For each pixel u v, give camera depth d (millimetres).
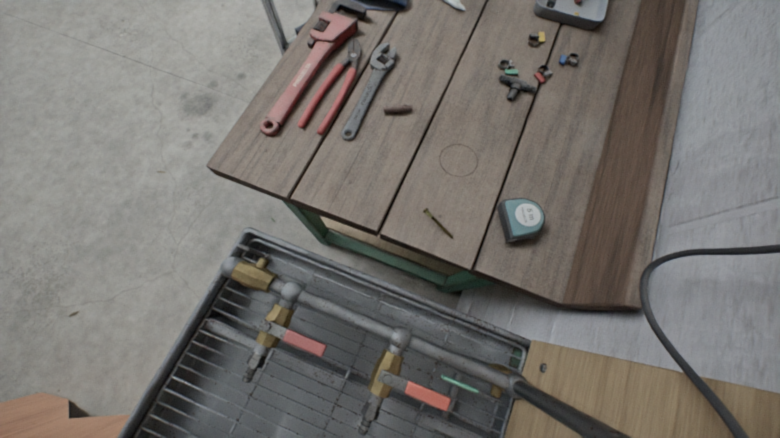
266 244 612
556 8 705
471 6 704
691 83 503
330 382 549
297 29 1475
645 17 661
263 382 593
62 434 992
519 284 521
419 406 558
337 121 606
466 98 630
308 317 630
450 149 594
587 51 674
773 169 323
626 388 316
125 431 496
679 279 374
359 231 1251
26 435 949
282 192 559
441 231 545
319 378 598
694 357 320
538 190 573
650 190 426
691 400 254
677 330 350
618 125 579
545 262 534
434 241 540
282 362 605
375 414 424
